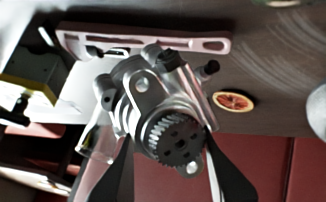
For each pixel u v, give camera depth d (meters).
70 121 0.888
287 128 0.549
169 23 0.397
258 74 0.436
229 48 0.377
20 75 0.546
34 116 0.951
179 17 0.382
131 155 0.269
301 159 0.872
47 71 0.546
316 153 0.860
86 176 1.248
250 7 0.336
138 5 0.385
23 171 2.466
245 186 0.209
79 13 0.434
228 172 0.221
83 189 1.223
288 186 0.859
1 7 0.478
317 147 0.865
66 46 0.475
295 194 0.840
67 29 0.445
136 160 1.153
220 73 0.461
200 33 0.384
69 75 0.609
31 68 0.550
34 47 0.560
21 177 2.791
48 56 0.558
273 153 0.918
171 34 0.395
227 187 0.211
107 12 0.414
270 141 0.939
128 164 0.257
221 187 0.211
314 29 0.337
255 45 0.386
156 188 1.058
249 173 0.926
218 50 0.387
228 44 0.373
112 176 0.234
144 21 0.408
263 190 0.885
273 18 0.340
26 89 0.538
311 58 0.378
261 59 0.406
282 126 0.548
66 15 0.447
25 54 0.562
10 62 0.558
